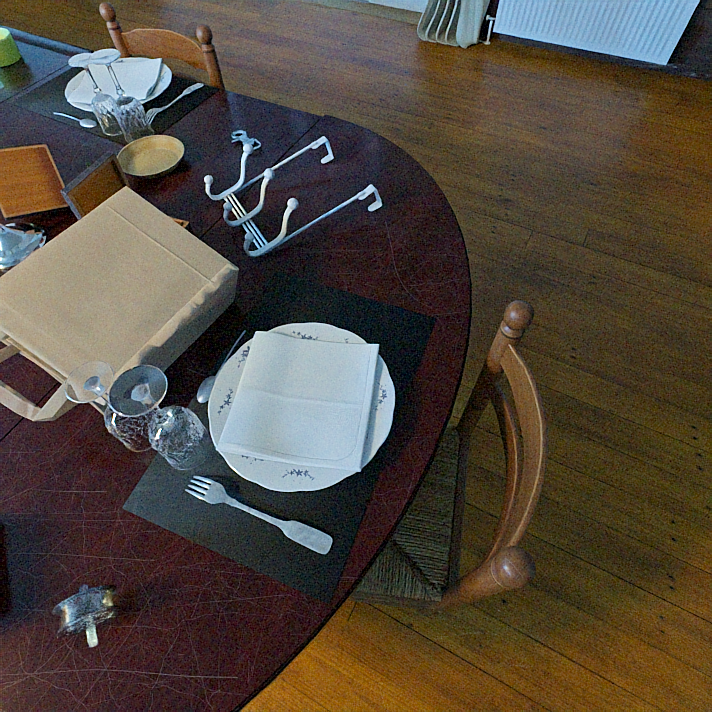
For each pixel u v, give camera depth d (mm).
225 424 612
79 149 1019
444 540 844
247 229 848
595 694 1070
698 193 2056
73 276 607
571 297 1735
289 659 490
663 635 1132
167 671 484
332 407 633
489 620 1157
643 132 2326
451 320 736
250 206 899
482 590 536
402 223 863
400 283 781
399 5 3190
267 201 906
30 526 569
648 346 1607
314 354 678
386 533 558
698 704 1057
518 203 2038
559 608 1169
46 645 499
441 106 2493
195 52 1209
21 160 836
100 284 615
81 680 481
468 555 1243
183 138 1034
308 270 801
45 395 673
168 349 669
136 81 1147
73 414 654
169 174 961
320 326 702
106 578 535
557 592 1189
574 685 1080
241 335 719
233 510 574
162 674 483
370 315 741
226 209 814
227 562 543
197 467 606
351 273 795
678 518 1285
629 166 2173
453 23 2832
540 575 1212
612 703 1060
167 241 666
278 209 892
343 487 588
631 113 2424
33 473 607
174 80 1177
